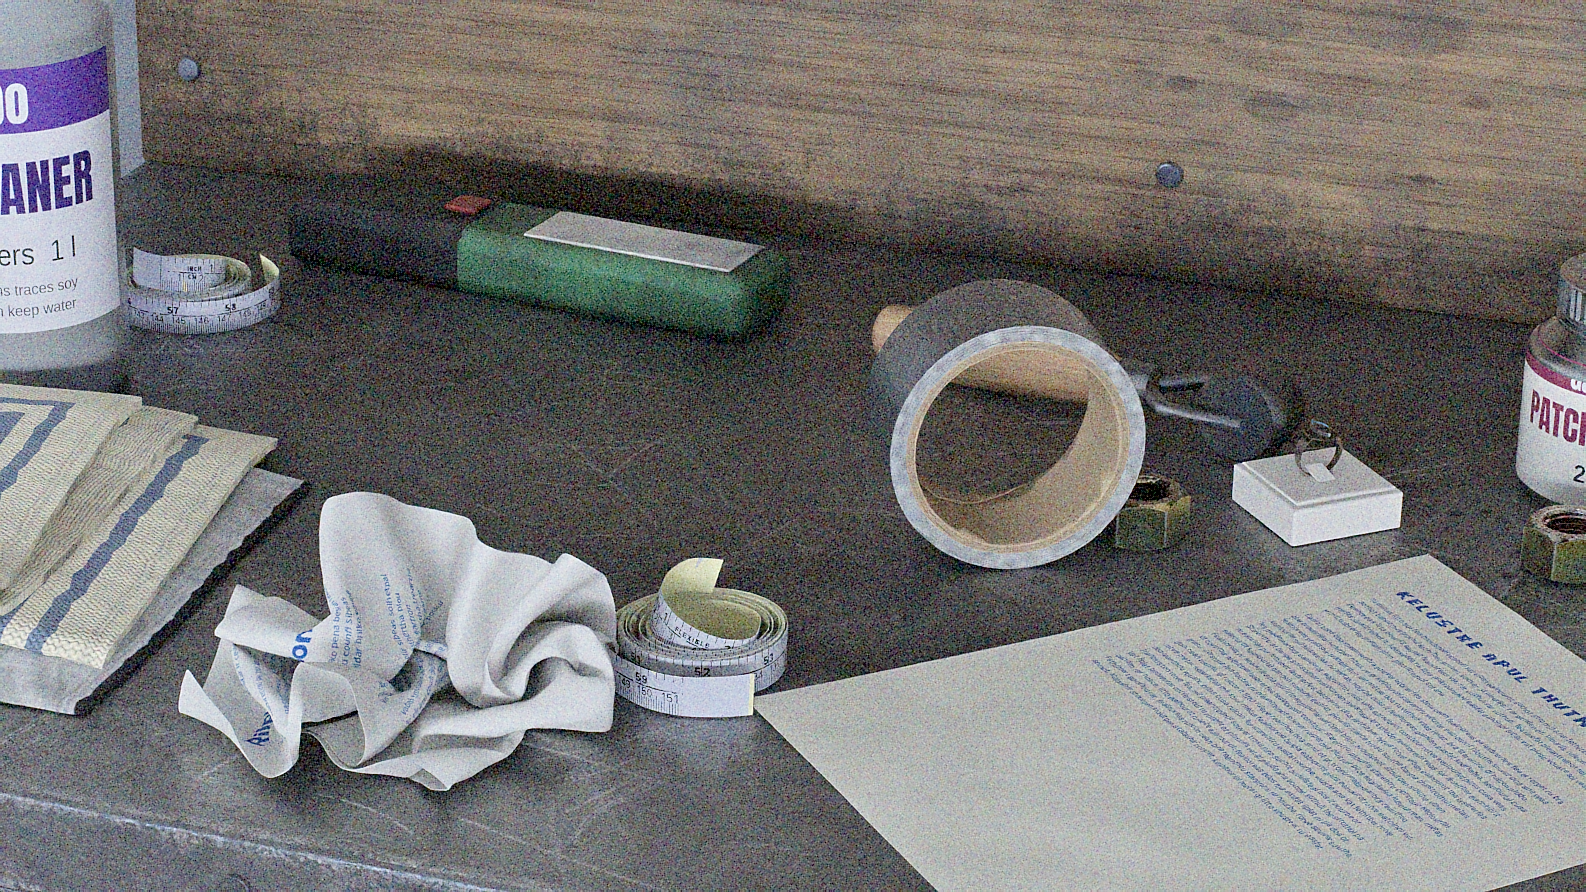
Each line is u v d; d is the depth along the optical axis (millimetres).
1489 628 1259
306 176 1705
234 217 1655
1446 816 1129
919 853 1107
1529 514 1354
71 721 1180
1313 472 1347
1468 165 1526
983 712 1196
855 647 1243
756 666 1205
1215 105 1553
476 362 1488
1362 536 1334
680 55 1623
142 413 1381
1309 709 1200
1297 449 1342
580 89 1644
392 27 1663
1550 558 1290
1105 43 1558
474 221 1562
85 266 1417
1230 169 1561
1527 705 1203
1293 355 1507
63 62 1383
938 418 1438
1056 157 1584
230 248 1615
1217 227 1572
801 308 1551
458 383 1466
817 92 1608
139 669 1217
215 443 1369
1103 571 1304
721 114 1626
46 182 1394
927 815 1129
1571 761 1164
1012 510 1329
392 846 1107
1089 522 1304
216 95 1704
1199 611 1270
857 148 1612
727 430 1424
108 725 1178
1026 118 1582
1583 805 1136
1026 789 1145
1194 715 1194
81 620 1224
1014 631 1256
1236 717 1194
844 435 1420
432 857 1101
